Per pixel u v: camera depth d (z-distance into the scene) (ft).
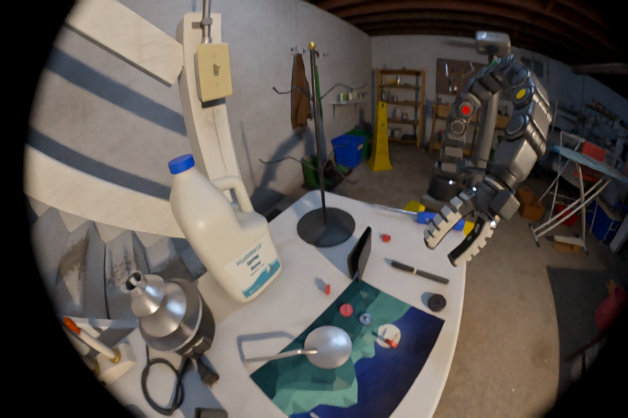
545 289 2.050
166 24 1.881
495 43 0.903
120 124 1.793
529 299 2.081
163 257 2.345
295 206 2.002
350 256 1.106
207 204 0.722
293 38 5.155
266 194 5.831
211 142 1.129
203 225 0.675
